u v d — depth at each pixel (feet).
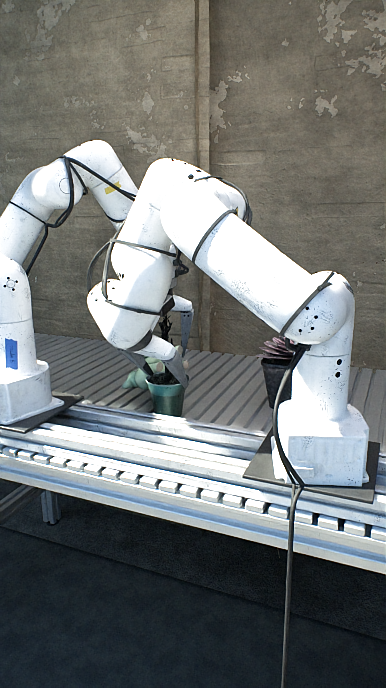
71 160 2.900
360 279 4.770
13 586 5.177
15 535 5.980
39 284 5.968
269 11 4.521
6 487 6.951
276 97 4.667
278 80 4.629
